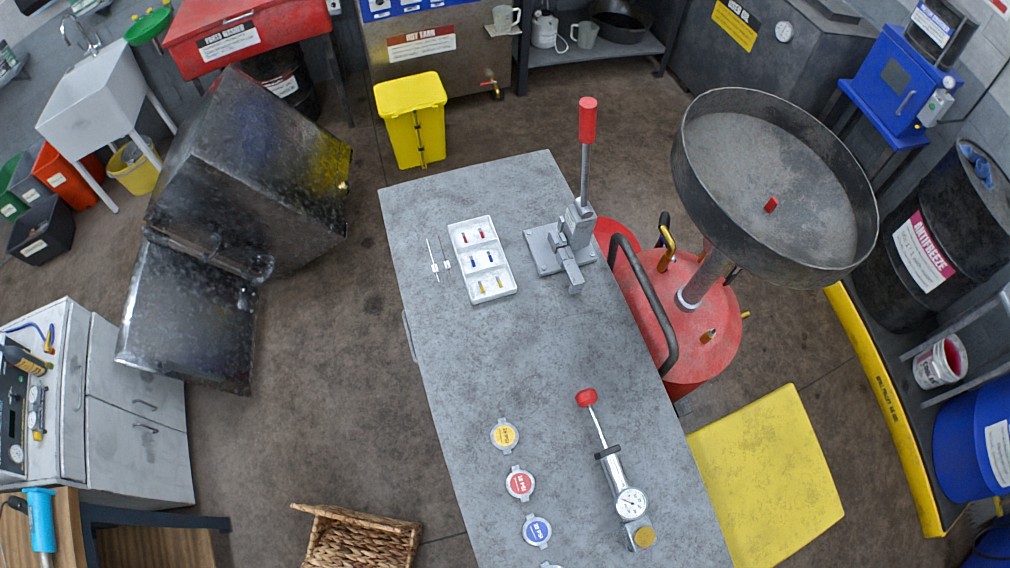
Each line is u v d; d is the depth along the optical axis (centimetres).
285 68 203.5
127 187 216.0
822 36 145.7
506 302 95.2
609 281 97.6
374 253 203.6
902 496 143.1
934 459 134.8
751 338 184.3
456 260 99.9
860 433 160.4
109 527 131.5
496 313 94.0
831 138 68.3
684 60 249.3
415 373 177.6
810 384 173.1
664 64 259.9
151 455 125.8
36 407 81.5
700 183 59.9
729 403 170.7
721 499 91.8
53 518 63.6
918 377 153.8
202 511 146.0
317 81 265.4
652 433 82.1
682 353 103.5
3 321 180.9
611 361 89.1
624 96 258.3
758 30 180.8
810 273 55.0
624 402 85.1
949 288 127.5
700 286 96.8
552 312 94.1
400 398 172.7
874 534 136.7
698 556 70.2
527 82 262.4
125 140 233.0
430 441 165.0
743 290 195.8
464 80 228.6
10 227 218.7
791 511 88.8
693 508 74.7
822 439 160.7
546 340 91.2
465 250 100.4
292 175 159.2
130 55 173.7
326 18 176.5
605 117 248.1
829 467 154.4
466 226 103.7
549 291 96.4
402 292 96.1
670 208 217.4
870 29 154.9
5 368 78.2
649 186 223.8
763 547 85.2
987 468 101.5
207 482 152.1
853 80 154.9
